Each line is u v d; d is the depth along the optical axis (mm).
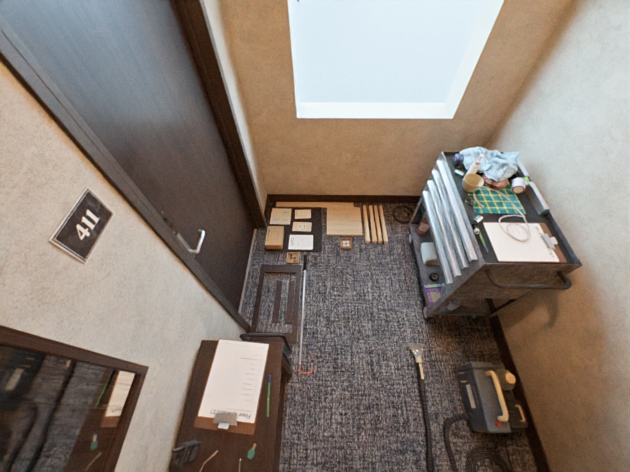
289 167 2255
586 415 1195
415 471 1458
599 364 1145
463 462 1475
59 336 534
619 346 1067
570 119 1304
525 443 1516
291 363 1787
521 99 1639
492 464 1467
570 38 1299
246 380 1042
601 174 1152
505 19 1362
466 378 1597
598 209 1164
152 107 954
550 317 1409
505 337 1757
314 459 1497
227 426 949
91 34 692
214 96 1417
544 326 1447
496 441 1526
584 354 1215
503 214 1349
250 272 2181
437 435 1549
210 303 1275
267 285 2113
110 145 768
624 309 1052
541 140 1484
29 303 477
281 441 1412
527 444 1513
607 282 1121
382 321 1937
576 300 1263
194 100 1265
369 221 2460
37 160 487
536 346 1499
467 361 1774
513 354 1681
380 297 2041
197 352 1144
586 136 1221
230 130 1598
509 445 1513
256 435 944
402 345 1840
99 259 632
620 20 1068
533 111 1543
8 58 425
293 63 1594
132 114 854
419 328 1904
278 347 1114
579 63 1253
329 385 1709
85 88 680
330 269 2185
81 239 578
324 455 1506
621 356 1058
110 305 667
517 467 1456
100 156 616
